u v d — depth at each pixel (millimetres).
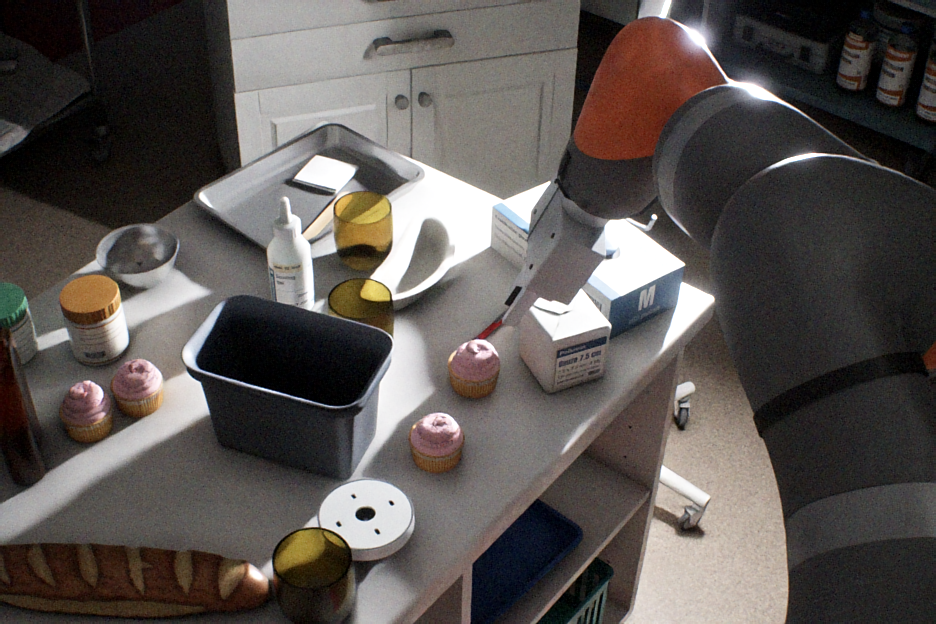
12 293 1432
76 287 1443
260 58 2483
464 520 1306
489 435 1403
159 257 1618
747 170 915
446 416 1347
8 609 1190
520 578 1701
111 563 1181
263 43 2463
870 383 706
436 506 1320
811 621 677
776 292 739
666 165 982
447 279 1615
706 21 3380
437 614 1450
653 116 1107
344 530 1237
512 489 1342
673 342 1538
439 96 2684
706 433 2526
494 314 1564
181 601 1175
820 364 718
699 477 2433
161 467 1347
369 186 1769
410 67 2609
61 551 1189
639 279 1519
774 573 2252
